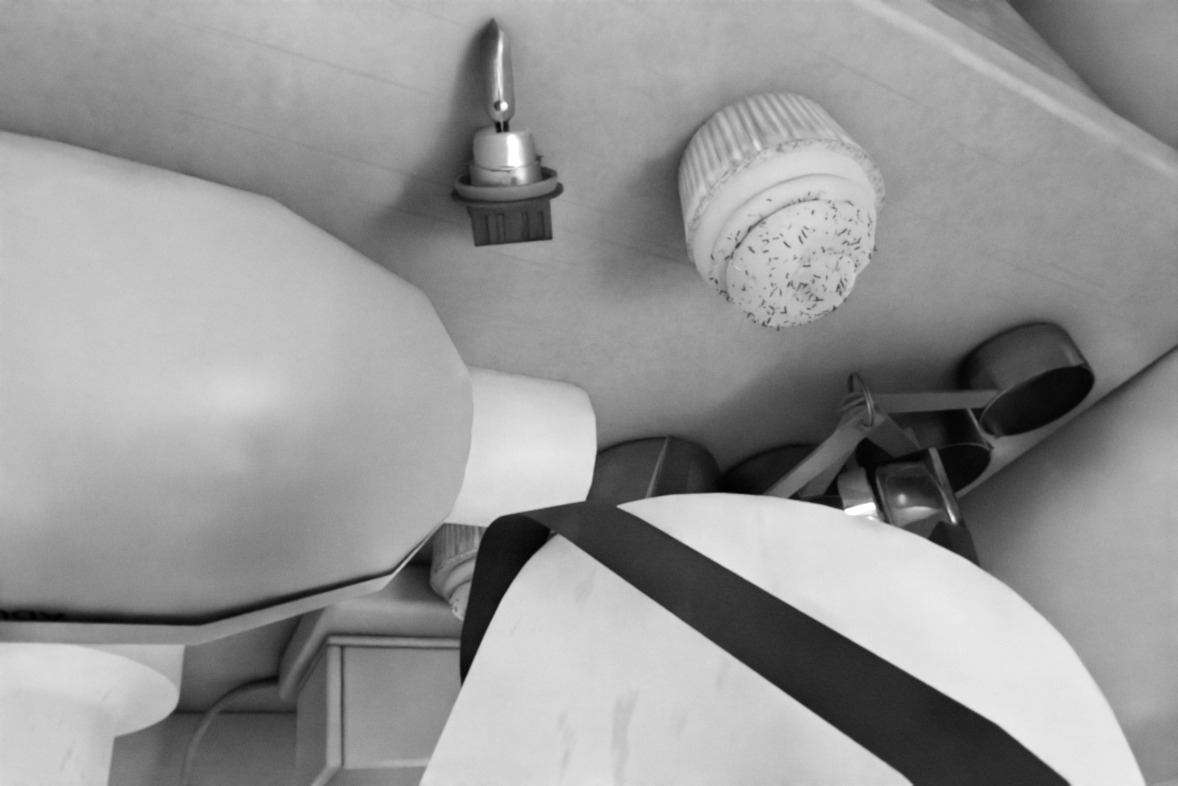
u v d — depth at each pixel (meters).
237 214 0.188
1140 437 0.425
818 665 0.056
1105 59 0.473
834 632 0.061
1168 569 0.403
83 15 0.192
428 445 0.201
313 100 0.222
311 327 0.183
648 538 0.077
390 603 0.424
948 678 0.069
